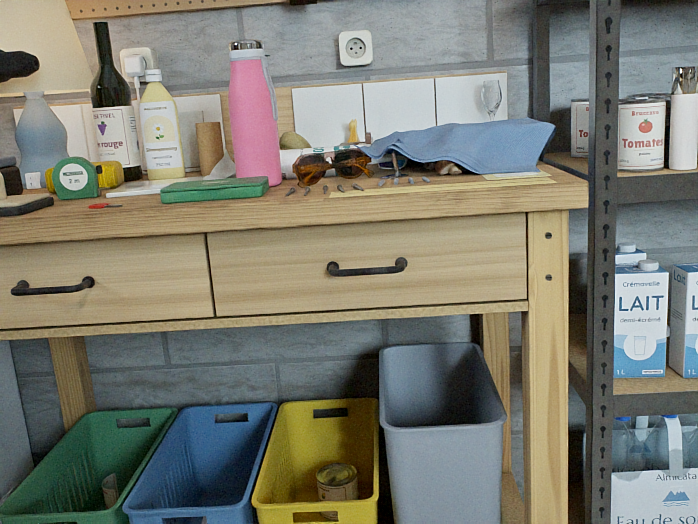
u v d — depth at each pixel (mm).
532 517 1050
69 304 995
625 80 1423
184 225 928
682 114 1050
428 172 1108
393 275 967
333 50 1429
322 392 1612
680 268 1157
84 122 1460
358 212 915
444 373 1451
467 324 1560
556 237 946
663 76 1418
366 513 1125
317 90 1426
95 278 984
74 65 1266
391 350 1442
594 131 1037
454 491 1124
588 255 1107
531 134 1071
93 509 1495
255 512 1239
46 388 1636
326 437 1505
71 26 1286
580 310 1543
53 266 982
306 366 1598
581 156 1330
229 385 1615
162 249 970
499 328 1472
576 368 1247
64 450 1395
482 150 1050
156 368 1614
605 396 1133
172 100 1269
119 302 991
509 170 1025
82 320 1000
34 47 1213
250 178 1022
